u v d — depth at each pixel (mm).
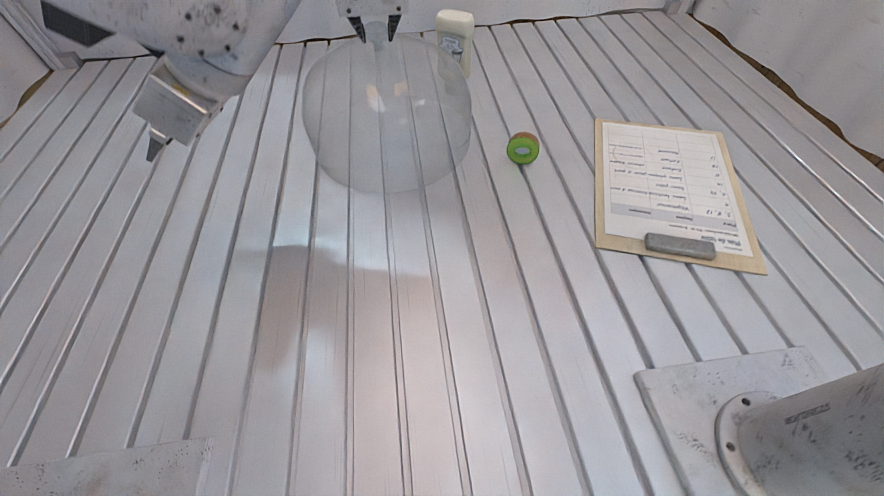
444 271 514
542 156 650
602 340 451
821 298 477
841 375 420
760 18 790
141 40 239
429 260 527
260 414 410
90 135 718
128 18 219
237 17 257
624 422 399
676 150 644
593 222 560
